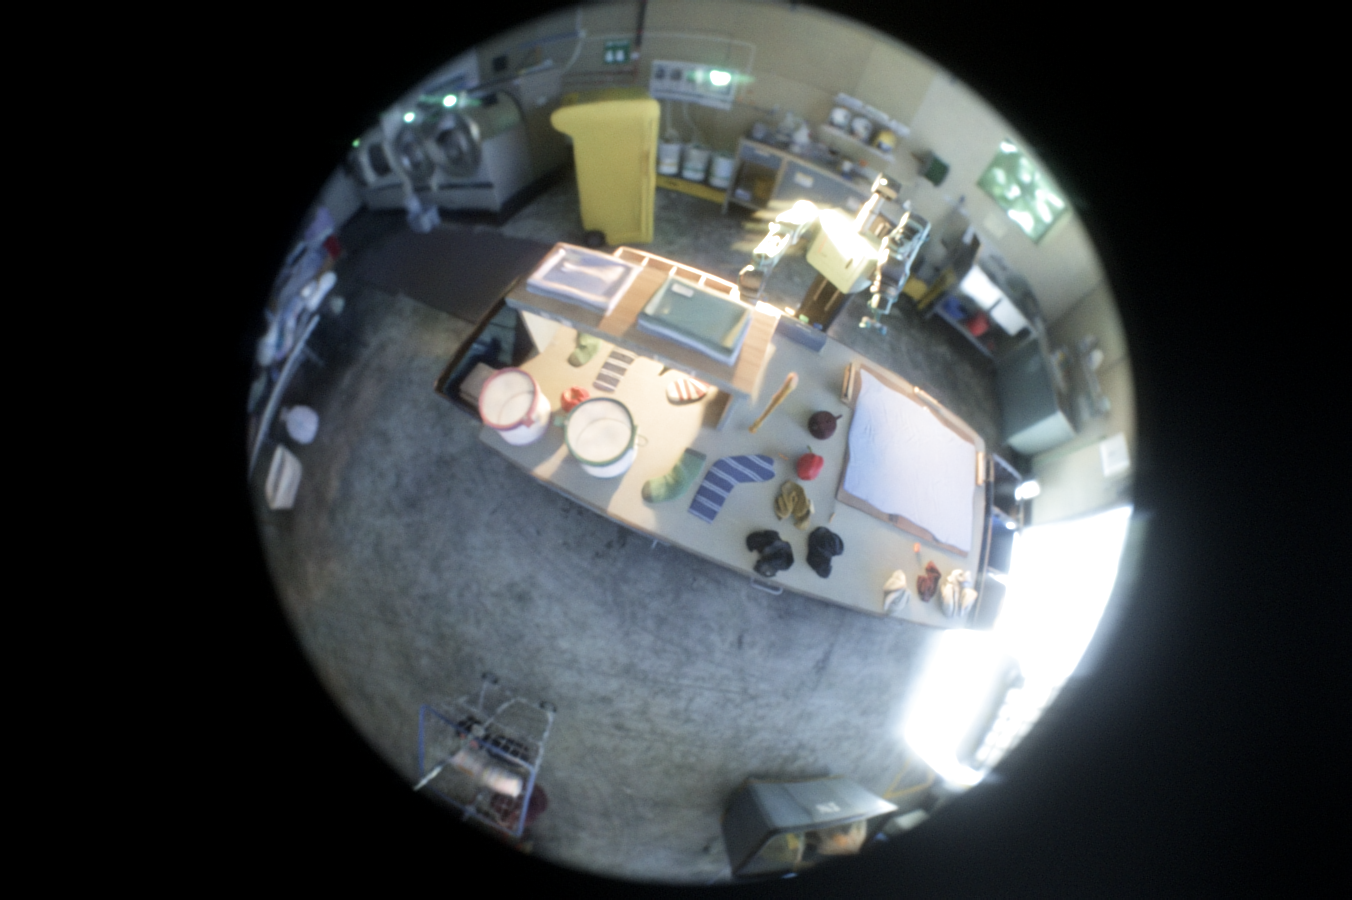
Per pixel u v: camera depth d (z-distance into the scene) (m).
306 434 1.286
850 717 1.340
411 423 1.626
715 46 1.304
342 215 2.137
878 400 1.079
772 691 1.398
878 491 0.950
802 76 1.396
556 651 1.347
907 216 0.699
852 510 0.926
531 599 1.427
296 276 1.034
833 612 1.599
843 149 1.971
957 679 1.433
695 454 0.908
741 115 2.030
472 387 1.211
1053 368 1.640
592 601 1.479
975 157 1.207
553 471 0.850
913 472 0.996
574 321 0.700
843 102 1.385
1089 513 1.064
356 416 1.547
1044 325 2.012
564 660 1.335
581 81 1.842
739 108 1.957
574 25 1.018
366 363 1.700
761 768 1.180
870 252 1.017
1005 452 2.273
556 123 1.174
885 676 1.457
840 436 1.010
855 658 1.500
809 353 1.112
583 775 1.044
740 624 1.530
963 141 1.151
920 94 0.992
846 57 1.010
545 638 1.363
